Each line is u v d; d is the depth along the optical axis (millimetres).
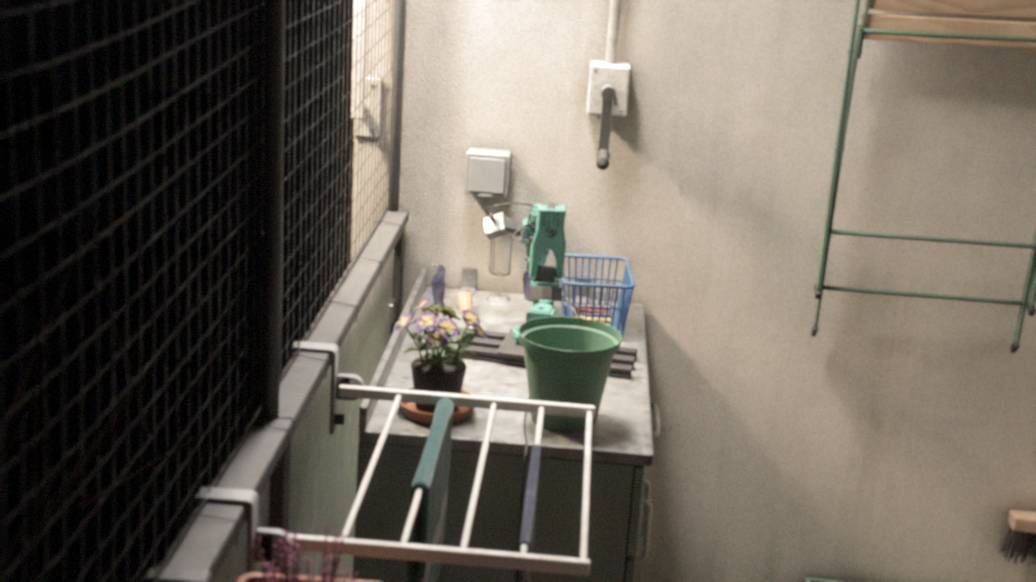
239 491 1705
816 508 3169
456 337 2346
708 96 2921
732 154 2953
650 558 3226
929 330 3039
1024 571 3183
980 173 2938
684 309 3054
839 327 3047
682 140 2950
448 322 2325
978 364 3054
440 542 2107
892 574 3204
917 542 3178
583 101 2937
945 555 3183
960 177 2942
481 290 3066
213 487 1712
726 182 2970
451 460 2328
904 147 2931
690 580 3236
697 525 3197
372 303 3088
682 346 3078
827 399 3095
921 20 2793
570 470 2321
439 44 2920
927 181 2948
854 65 2805
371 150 2991
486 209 2837
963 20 2789
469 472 2332
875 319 3038
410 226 3034
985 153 2926
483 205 3012
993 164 2932
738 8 2868
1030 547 3158
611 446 2324
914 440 3111
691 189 2978
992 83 2886
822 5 2859
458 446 2320
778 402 3103
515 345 2670
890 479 3140
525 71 2926
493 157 2926
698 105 2927
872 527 3174
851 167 2948
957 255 2989
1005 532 3160
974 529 3162
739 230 2998
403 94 2953
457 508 2352
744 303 3043
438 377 2345
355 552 1727
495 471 2329
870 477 3141
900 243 2988
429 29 2912
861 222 2980
